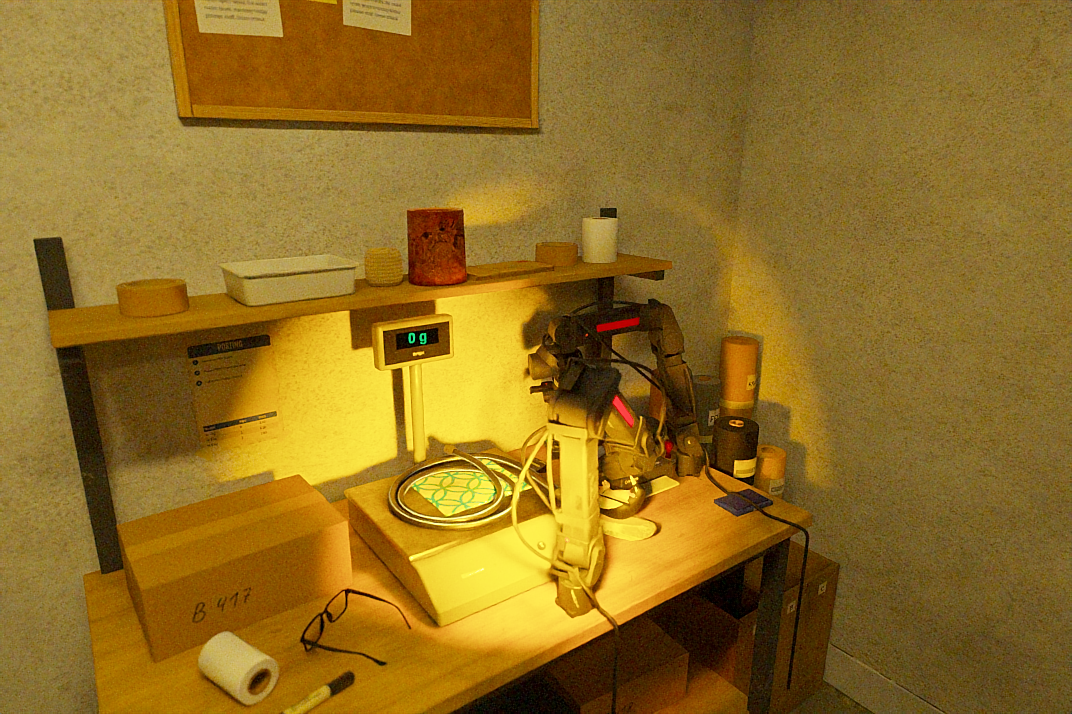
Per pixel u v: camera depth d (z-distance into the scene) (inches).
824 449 81.64
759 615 63.13
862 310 74.95
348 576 49.35
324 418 60.14
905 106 67.86
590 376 44.78
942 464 70.59
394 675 40.96
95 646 43.43
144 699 39.16
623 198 74.60
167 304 43.46
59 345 38.93
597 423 42.17
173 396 52.48
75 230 46.42
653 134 75.00
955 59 63.59
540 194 68.07
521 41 62.24
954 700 73.61
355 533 56.57
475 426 70.01
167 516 48.83
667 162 77.21
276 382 56.83
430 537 48.27
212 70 48.45
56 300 45.27
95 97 45.37
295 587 46.85
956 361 67.84
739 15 78.49
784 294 82.68
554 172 68.45
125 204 47.76
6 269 44.73
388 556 50.20
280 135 52.64
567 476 44.15
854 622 82.13
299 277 47.23
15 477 47.69
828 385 79.83
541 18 63.56
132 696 39.38
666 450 68.68
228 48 48.72
